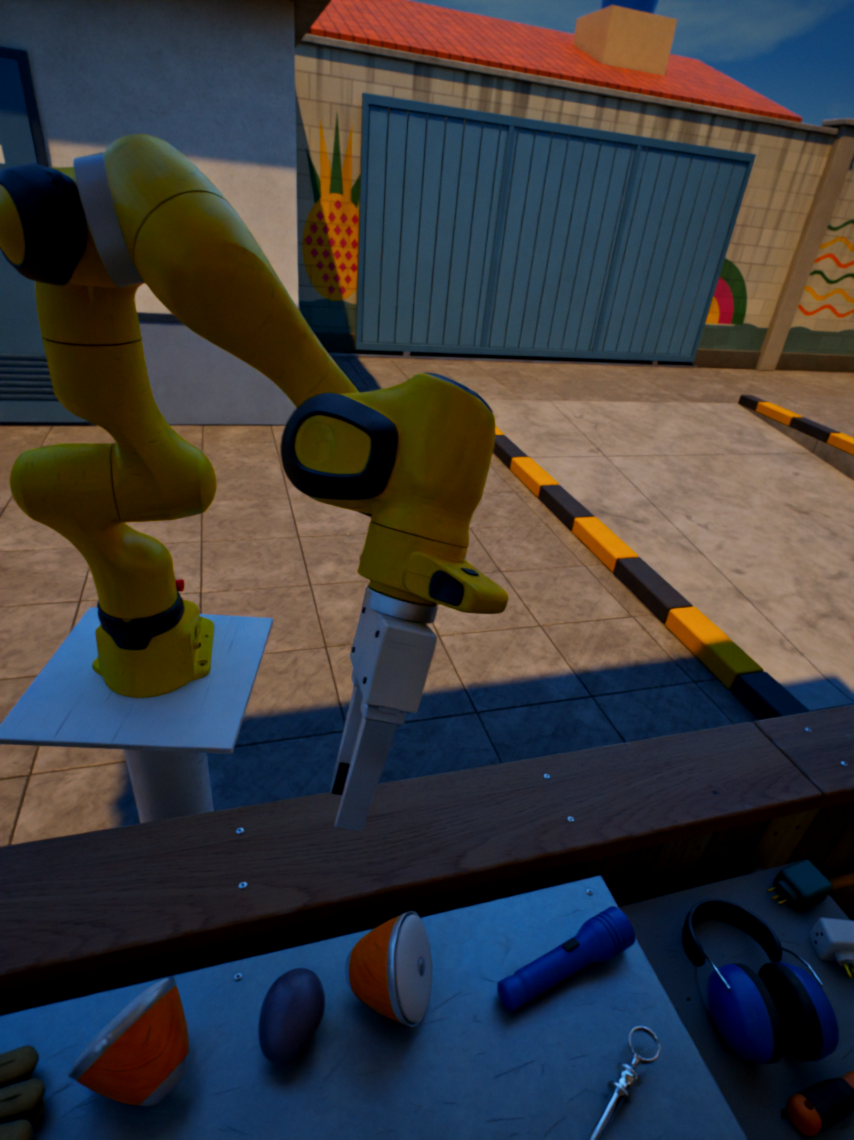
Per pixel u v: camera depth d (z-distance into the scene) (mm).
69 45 3599
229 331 606
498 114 6430
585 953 688
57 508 833
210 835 778
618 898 960
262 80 3918
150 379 4619
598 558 3655
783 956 822
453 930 728
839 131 7563
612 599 3300
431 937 719
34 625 2664
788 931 852
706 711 2614
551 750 2343
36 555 3119
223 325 599
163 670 1008
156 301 4377
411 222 6738
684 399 7117
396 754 2253
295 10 3992
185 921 687
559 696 2606
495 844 807
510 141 6587
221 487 3986
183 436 4664
